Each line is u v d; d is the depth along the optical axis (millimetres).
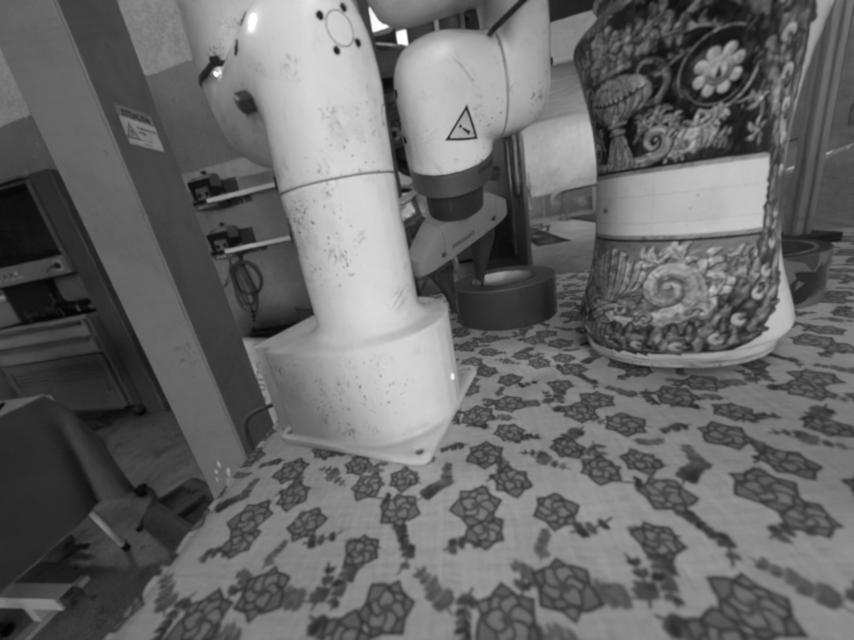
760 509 146
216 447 852
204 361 778
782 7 173
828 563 124
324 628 136
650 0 188
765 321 222
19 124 2549
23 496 1024
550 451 202
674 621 117
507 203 5725
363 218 208
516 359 321
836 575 120
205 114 2339
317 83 182
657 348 245
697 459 177
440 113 252
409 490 195
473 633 125
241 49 194
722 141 202
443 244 338
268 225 2545
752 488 156
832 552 127
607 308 271
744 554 132
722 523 144
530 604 130
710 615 116
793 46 183
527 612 128
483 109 255
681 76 196
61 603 1073
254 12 181
